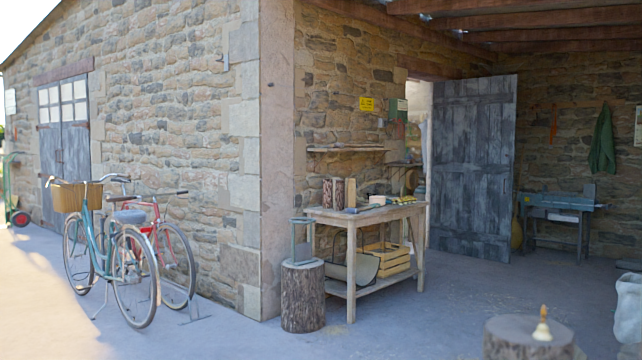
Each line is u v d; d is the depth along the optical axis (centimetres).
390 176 439.2
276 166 329.6
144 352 280.7
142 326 300.2
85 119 537.1
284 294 311.5
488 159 495.4
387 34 421.9
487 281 428.0
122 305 324.2
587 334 310.2
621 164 503.1
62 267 468.8
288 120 335.5
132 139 456.5
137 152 451.4
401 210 360.6
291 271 305.9
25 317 335.5
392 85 431.2
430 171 550.3
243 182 331.7
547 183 557.1
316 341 297.3
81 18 531.6
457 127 518.2
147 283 417.2
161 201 422.1
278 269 337.1
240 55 325.6
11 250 540.6
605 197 516.3
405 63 444.1
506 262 488.1
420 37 451.9
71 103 566.6
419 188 845.9
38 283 415.7
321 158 352.2
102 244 433.7
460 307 359.9
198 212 377.5
